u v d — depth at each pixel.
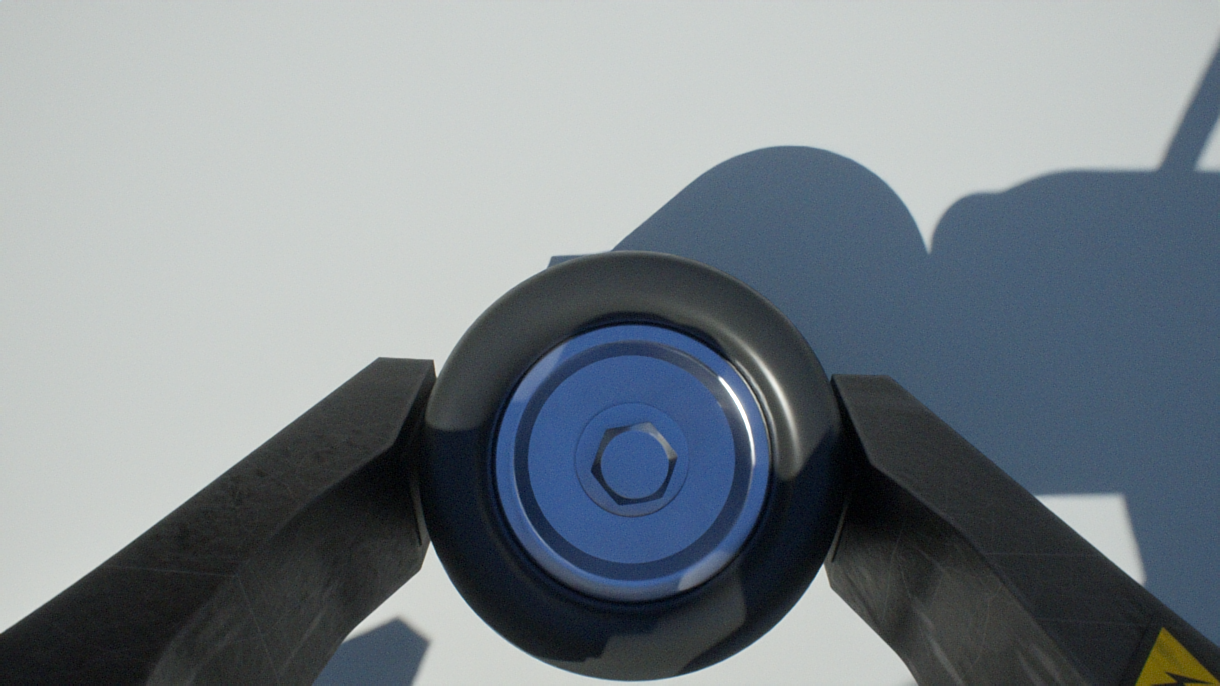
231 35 0.132
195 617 0.063
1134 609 0.065
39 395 0.130
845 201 0.133
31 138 0.131
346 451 0.083
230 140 0.132
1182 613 0.133
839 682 0.131
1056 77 0.135
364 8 0.133
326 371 0.131
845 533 0.091
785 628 0.131
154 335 0.131
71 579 0.129
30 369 0.130
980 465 0.083
